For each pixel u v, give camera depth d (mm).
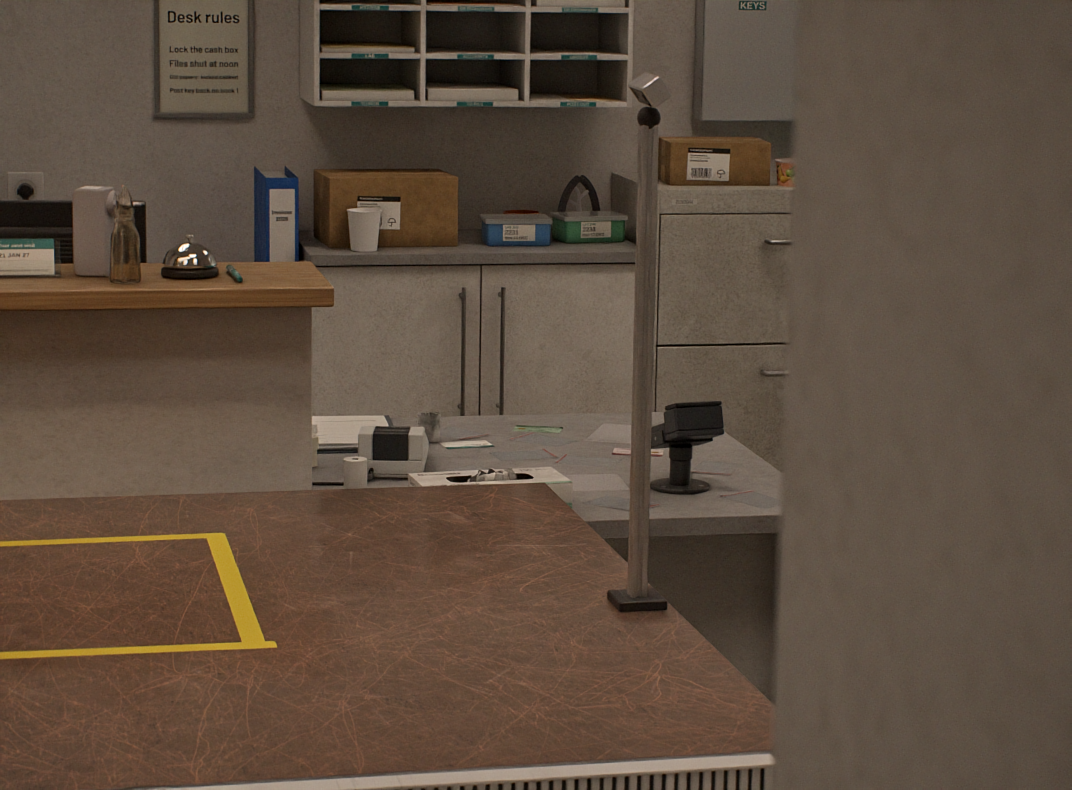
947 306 528
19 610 2918
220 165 5917
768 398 5825
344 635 2836
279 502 3495
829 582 611
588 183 5992
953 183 524
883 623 573
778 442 5850
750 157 5798
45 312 3627
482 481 3773
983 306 508
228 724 2510
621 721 2541
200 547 3231
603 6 5713
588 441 4325
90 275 3654
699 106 6061
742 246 5745
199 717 2531
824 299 610
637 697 2622
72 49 5799
